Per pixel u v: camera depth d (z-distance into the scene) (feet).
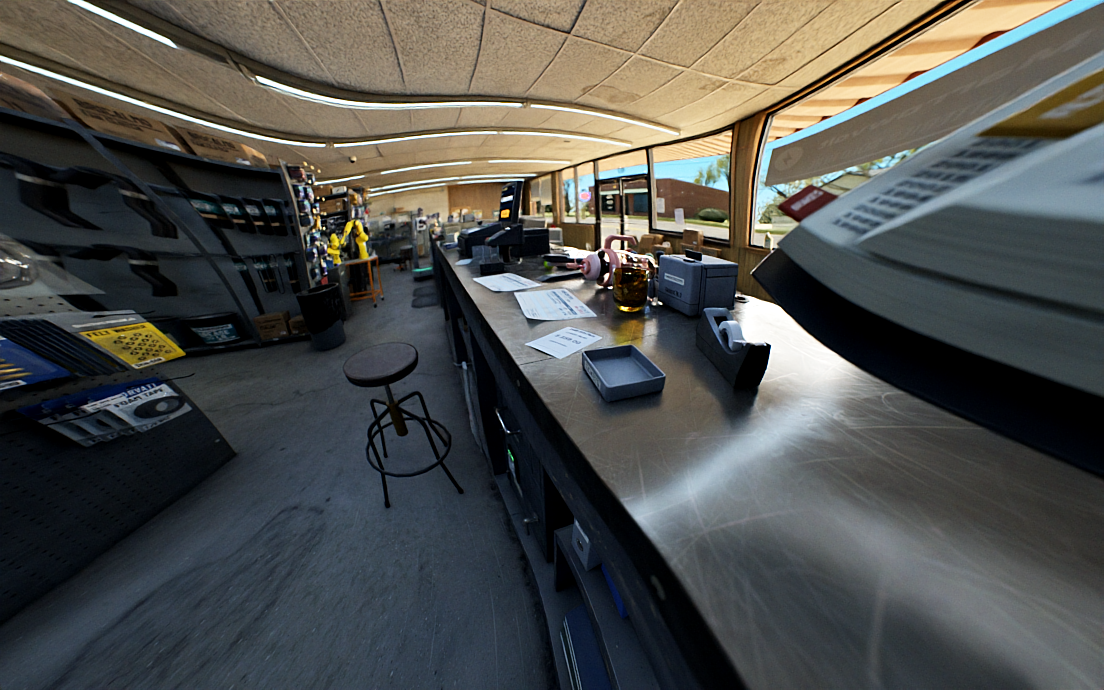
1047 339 0.449
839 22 6.487
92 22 6.713
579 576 1.598
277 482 4.024
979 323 0.465
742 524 0.533
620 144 15.052
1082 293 0.418
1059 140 0.511
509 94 8.388
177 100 8.580
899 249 0.460
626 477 0.726
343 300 12.438
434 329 11.197
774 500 0.578
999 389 0.516
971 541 0.572
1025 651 0.472
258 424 5.389
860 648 0.429
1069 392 0.514
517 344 1.632
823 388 0.973
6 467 3.282
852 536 0.537
